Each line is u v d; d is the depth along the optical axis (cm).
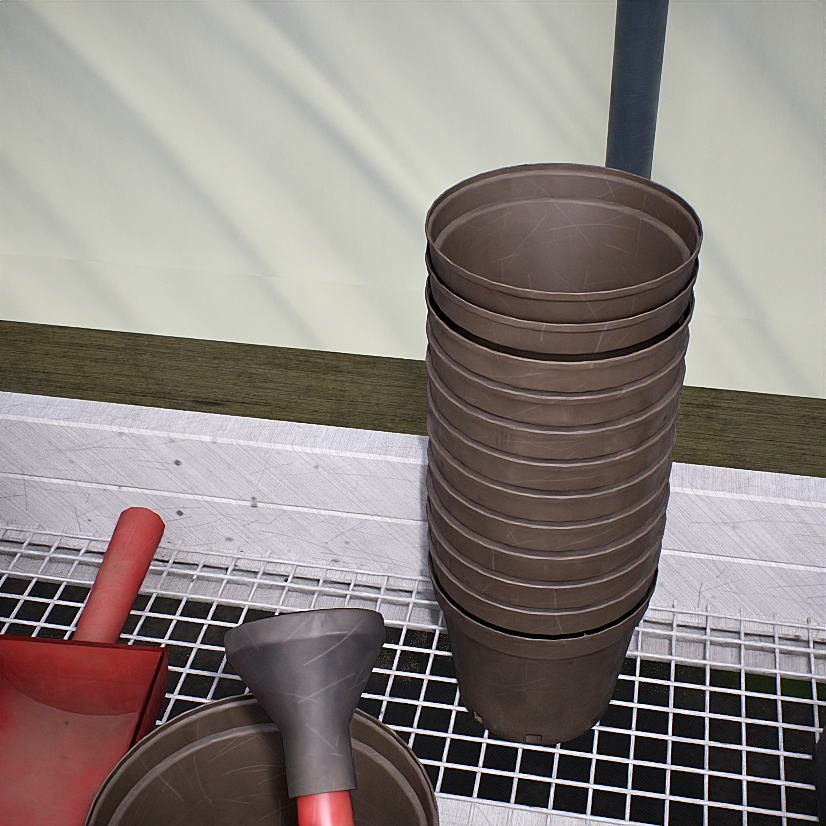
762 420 195.8
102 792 53.1
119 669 67.5
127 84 182.2
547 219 60.2
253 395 211.6
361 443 76.0
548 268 61.3
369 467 75.6
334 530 79.0
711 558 74.7
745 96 165.9
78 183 195.1
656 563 62.8
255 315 200.1
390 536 78.4
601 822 65.1
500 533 58.4
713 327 186.2
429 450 61.6
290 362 206.3
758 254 180.9
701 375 191.1
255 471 77.4
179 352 209.4
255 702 57.0
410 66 171.8
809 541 72.6
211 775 57.7
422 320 194.8
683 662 80.7
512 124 175.0
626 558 59.7
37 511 82.9
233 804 58.9
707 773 66.7
